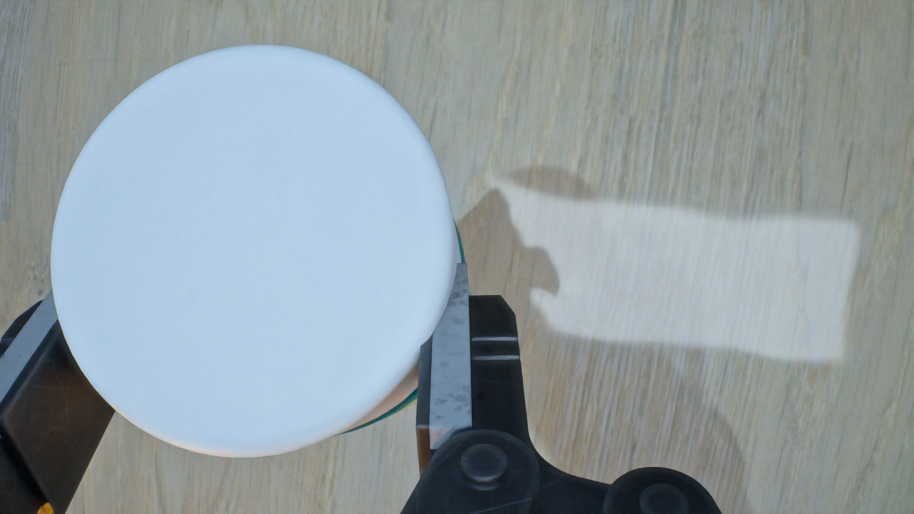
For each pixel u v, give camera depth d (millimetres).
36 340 95
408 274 93
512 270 367
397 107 98
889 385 349
